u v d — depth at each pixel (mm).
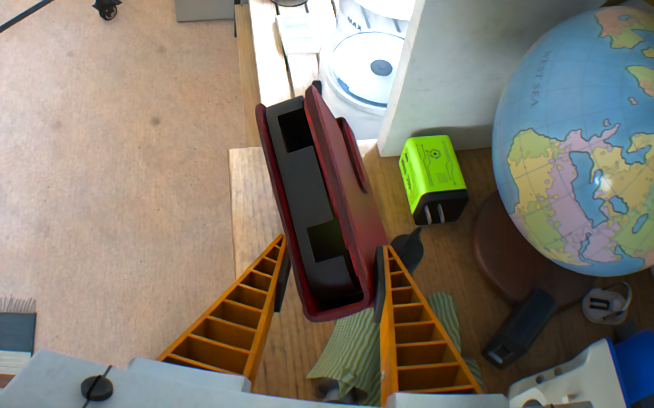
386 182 562
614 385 316
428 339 140
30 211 1445
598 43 327
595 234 307
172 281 1305
